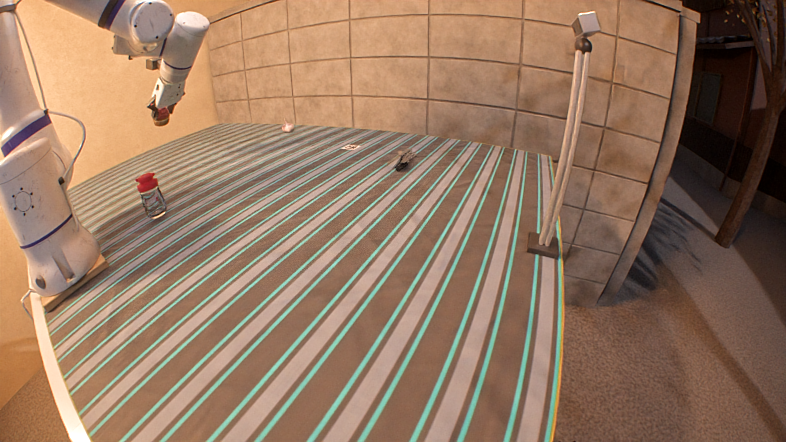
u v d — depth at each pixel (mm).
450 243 530
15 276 724
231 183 789
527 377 294
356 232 563
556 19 887
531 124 1156
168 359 297
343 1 1180
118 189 814
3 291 638
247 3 1335
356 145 1061
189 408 246
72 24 733
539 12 902
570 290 1450
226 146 1156
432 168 853
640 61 807
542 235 493
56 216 331
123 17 332
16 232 257
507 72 1089
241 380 290
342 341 350
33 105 304
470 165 880
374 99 1395
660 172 1006
